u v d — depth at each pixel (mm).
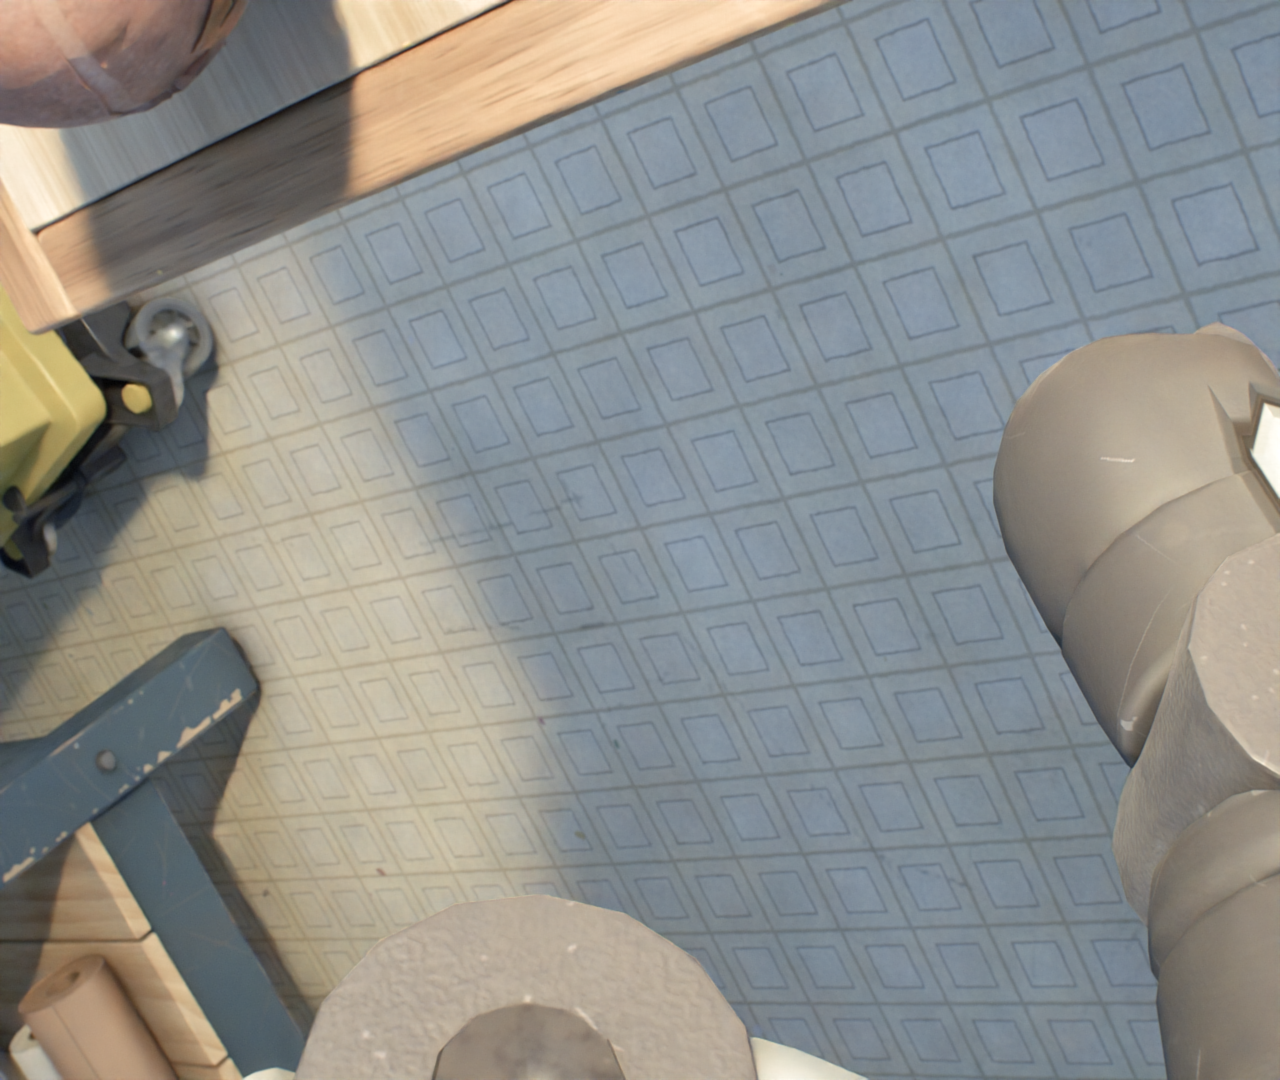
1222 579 116
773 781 1753
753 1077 84
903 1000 1791
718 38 327
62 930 2072
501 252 1643
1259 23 1202
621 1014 86
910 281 1434
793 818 1761
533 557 1792
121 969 2036
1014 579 1505
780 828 1776
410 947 87
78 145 431
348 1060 84
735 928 1874
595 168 1547
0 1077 2320
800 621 1647
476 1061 83
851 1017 1841
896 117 1378
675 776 1822
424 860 2106
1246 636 114
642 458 1662
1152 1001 1623
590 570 1759
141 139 419
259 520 1993
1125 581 121
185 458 2015
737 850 1821
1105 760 1536
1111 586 122
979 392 1445
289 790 2188
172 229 426
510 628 1854
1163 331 1338
